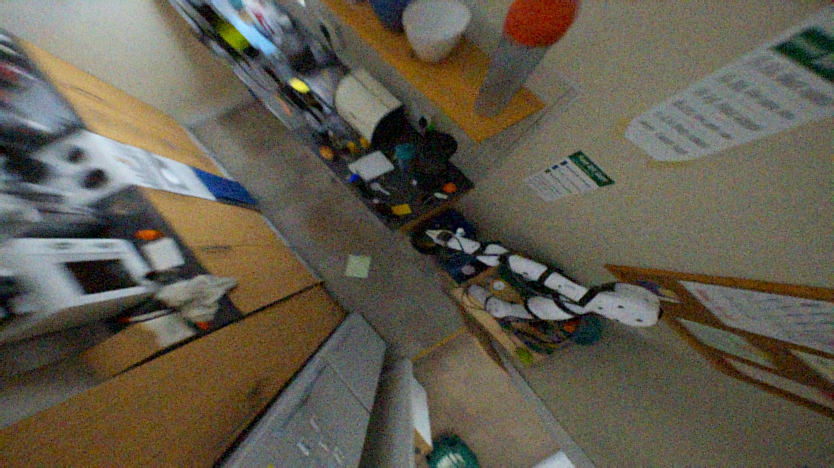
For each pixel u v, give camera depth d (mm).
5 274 600
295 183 1867
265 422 644
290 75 991
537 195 632
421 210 892
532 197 659
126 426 466
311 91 978
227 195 1420
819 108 202
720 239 348
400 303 1712
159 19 1277
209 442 545
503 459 1547
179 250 881
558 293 457
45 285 614
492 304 719
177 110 1771
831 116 200
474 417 1589
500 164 655
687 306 500
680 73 250
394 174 916
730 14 201
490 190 838
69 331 761
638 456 551
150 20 1263
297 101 751
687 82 251
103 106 1196
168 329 771
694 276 423
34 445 377
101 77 1376
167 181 1134
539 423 1578
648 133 316
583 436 647
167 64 1479
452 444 1556
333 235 1796
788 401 490
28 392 616
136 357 701
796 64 194
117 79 1422
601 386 751
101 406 461
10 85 1002
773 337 395
